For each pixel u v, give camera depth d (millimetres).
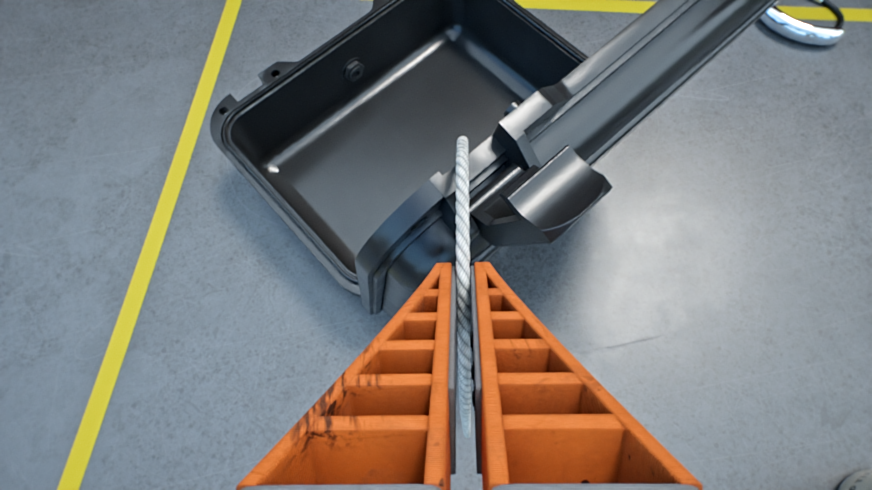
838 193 476
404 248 190
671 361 427
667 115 511
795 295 444
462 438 411
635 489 74
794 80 521
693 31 226
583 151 214
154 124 528
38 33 575
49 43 570
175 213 491
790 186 480
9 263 479
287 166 501
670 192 482
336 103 514
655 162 493
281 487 75
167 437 420
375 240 183
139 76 550
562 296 450
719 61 532
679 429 409
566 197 152
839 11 543
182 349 445
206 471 409
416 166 496
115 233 486
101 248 481
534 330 112
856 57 528
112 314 458
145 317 456
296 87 467
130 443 419
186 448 416
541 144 207
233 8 579
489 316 118
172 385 434
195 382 434
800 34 525
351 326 447
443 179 177
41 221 493
